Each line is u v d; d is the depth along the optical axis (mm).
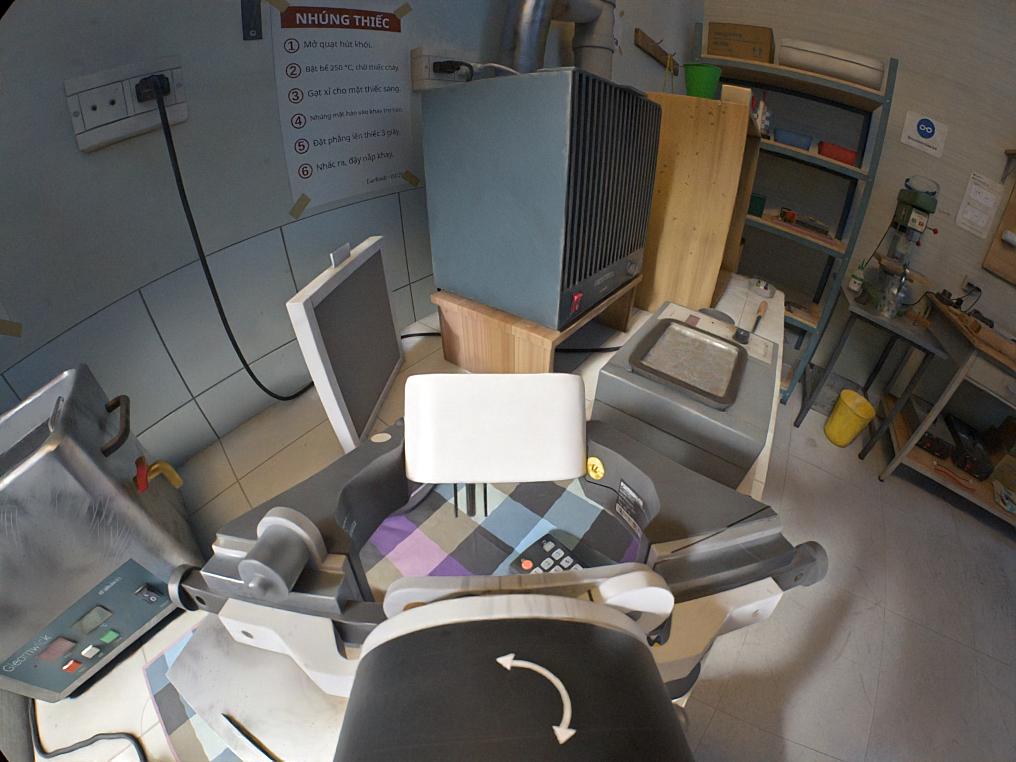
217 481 344
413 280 605
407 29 351
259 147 303
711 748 556
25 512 87
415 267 596
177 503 269
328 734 150
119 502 157
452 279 450
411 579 53
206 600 59
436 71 396
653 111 365
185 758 111
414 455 122
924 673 489
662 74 1014
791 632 774
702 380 358
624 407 379
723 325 466
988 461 813
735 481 327
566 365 539
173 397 329
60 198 141
